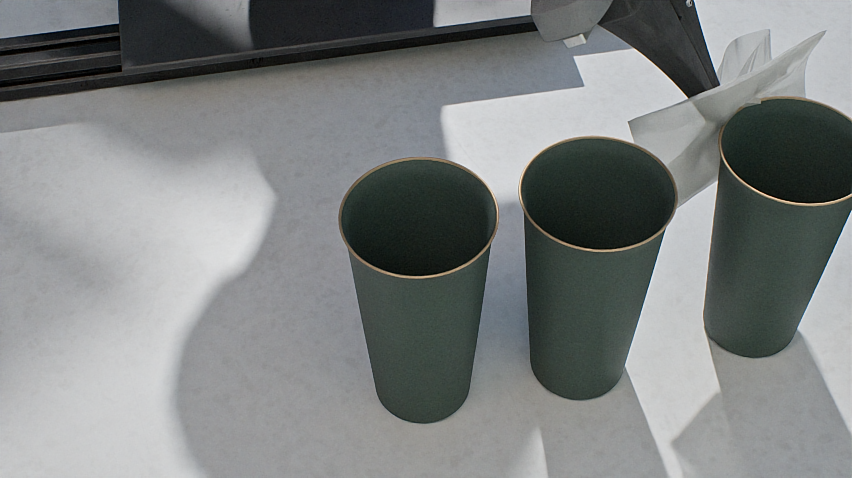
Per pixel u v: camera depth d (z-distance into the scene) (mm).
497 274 792
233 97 891
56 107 887
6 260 803
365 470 708
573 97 888
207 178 844
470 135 866
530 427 724
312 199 832
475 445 717
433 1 896
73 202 833
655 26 613
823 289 782
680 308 775
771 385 740
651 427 723
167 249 807
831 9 942
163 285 790
